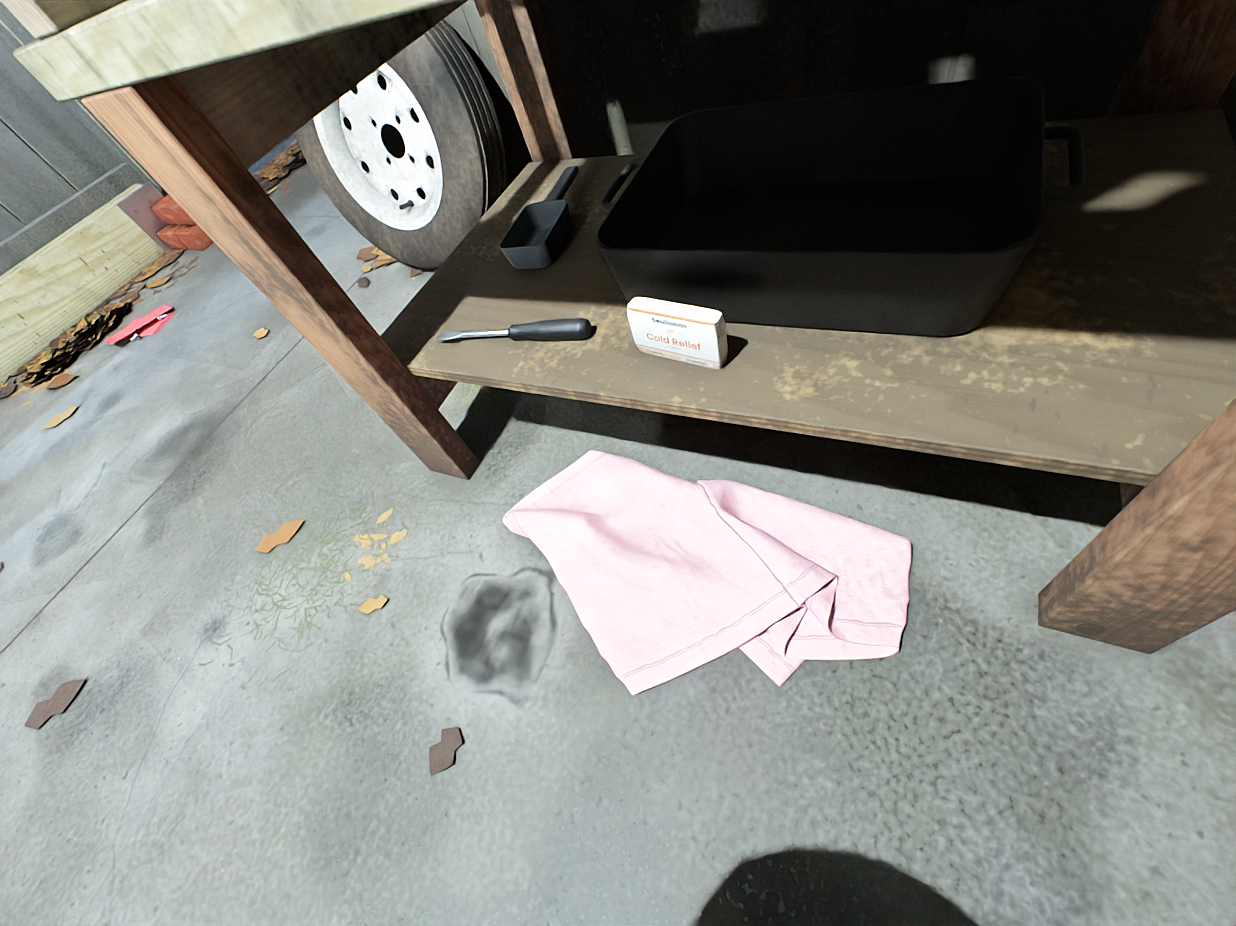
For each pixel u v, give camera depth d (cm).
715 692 56.8
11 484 121.7
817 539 62.6
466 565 75.1
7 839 68.8
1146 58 56.6
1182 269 46.5
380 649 70.7
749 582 60.5
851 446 70.0
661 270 54.0
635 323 55.2
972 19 70.5
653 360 57.4
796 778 50.6
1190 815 42.4
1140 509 38.1
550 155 94.3
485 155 100.3
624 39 88.7
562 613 66.9
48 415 137.3
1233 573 36.7
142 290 172.2
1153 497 36.7
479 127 97.5
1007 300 49.6
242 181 48.5
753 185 71.3
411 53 91.2
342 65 57.1
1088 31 67.3
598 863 50.7
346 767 62.6
